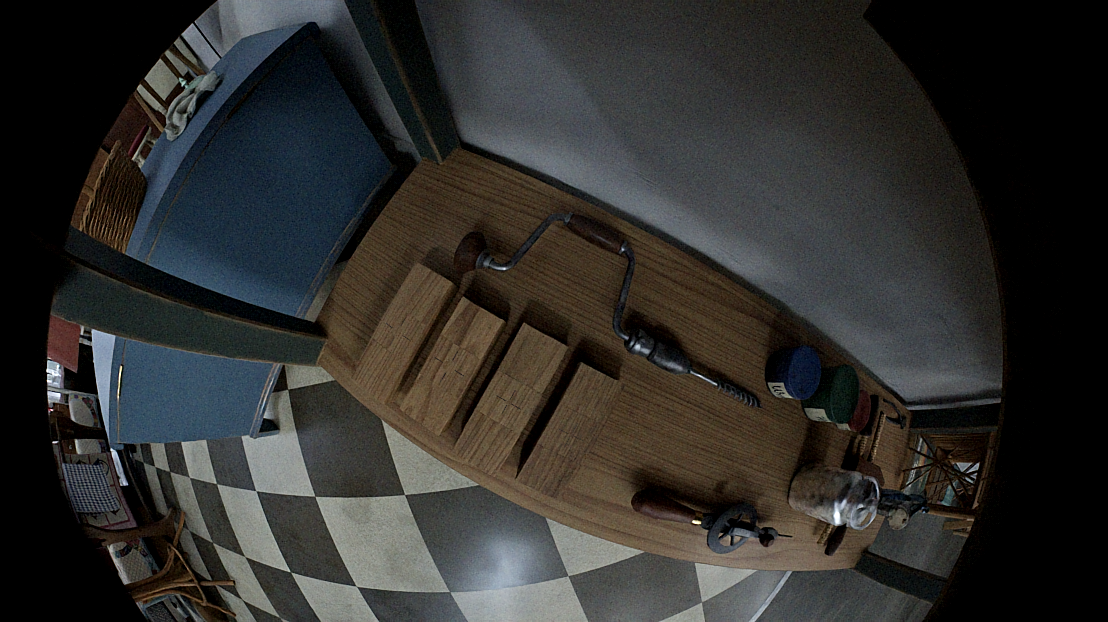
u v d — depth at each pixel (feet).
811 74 0.482
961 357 0.514
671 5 0.561
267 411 1.808
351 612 1.212
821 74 0.458
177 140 0.630
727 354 1.335
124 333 0.234
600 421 1.140
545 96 1.157
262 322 0.875
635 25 0.680
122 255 0.247
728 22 0.515
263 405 1.533
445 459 1.188
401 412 1.245
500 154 1.761
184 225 0.693
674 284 1.440
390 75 1.009
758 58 0.556
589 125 1.202
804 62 0.468
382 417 1.233
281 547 1.360
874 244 0.734
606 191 1.587
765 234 1.161
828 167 0.679
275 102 0.922
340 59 1.392
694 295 1.424
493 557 1.579
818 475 0.945
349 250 2.260
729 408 1.255
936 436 1.006
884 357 1.141
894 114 0.354
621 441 1.224
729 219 1.235
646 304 1.410
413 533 1.609
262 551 1.279
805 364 1.114
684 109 0.881
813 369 1.104
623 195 1.540
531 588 1.488
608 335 1.367
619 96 0.981
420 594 1.407
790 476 1.110
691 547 1.029
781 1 0.365
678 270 1.462
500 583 1.498
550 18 0.779
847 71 0.388
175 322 0.446
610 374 1.315
